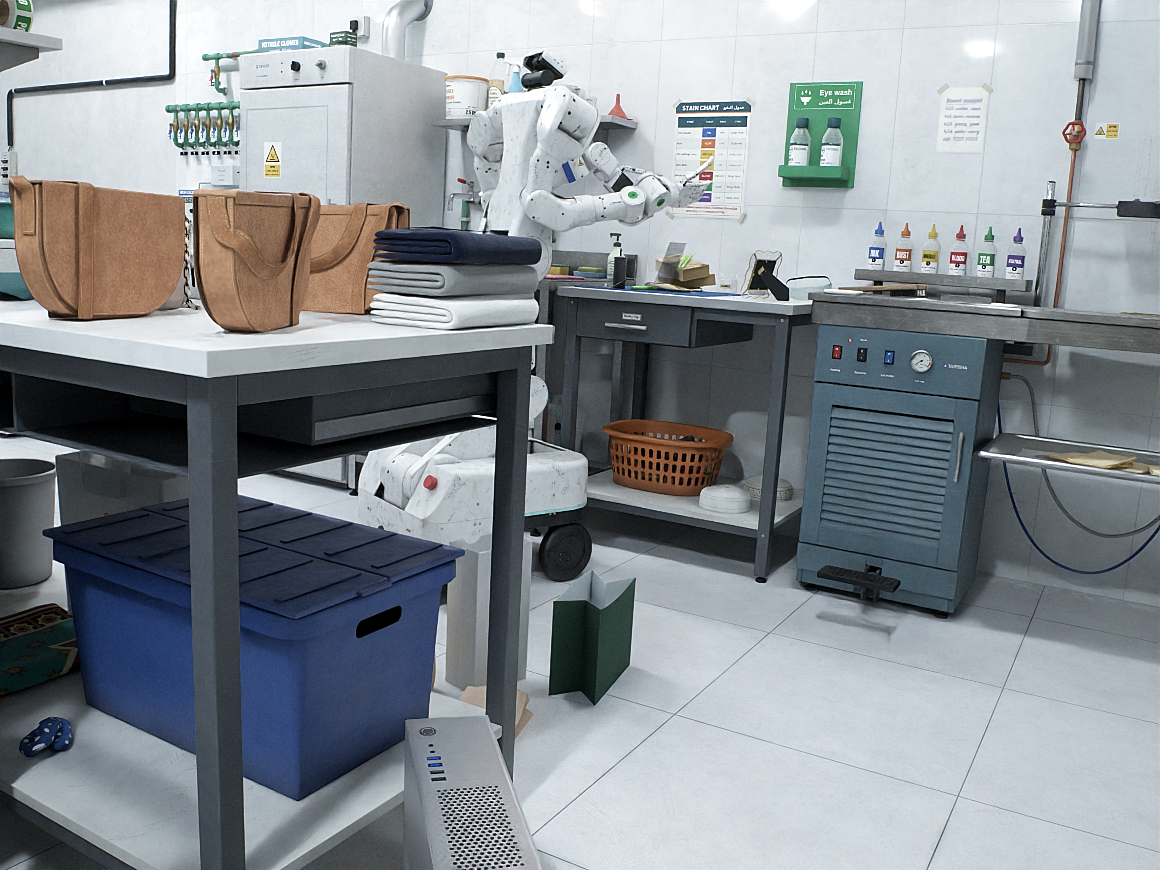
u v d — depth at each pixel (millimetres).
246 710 1469
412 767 1304
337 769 1519
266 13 4727
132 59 5270
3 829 1642
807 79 3485
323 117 3822
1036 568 3310
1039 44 3098
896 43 3317
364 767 1567
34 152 5818
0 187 6042
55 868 1551
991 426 3056
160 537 1633
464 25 4171
